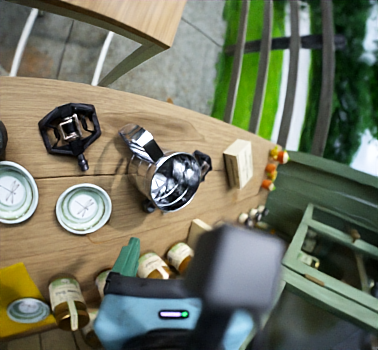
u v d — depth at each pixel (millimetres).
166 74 1111
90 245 274
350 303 159
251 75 1832
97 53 731
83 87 188
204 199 489
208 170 444
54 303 173
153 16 179
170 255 419
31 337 174
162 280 104
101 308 69
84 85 188
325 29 655
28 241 182
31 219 182
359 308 142
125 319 65
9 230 155
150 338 53
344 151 4565
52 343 190
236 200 658
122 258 136
